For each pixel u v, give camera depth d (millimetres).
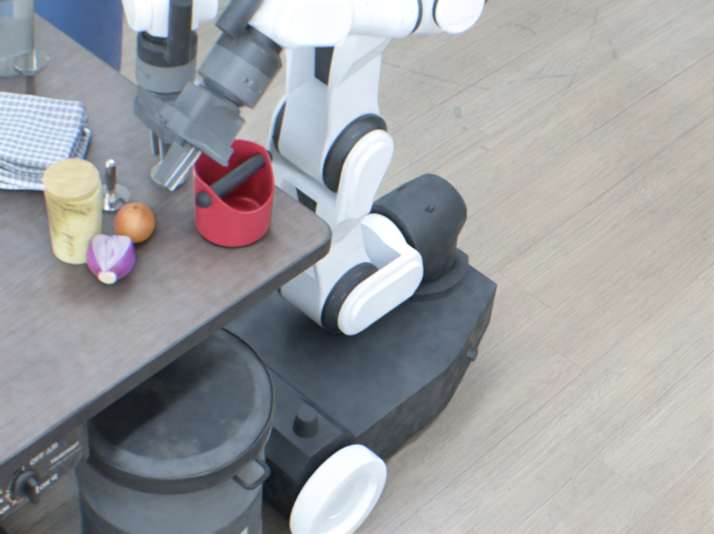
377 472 2791
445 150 3633
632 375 3252
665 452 3127
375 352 2941
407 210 2940
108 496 2406
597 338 3306
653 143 3781
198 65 3702
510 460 3046
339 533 2820
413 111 3711
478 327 3083
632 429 3153
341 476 2697
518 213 3528
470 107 3757
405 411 2904
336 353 2923
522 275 3396
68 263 2199
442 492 2965
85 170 2143
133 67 3659
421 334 2992
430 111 3721
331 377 2881
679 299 3429
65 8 3079
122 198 2294
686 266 3504
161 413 2392
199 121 1930
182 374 2452
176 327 2153
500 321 3293
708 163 3766
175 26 2107
